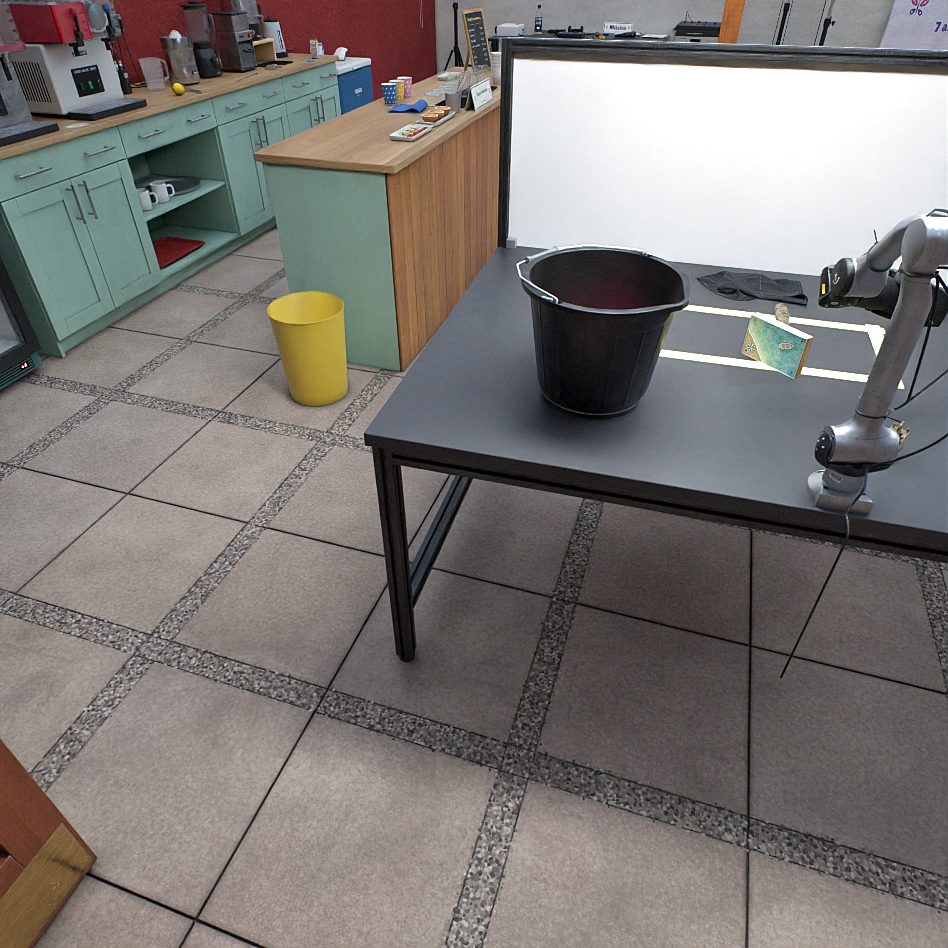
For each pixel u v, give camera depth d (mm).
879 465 1134
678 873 1443
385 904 1399
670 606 2019
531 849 1482
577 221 2119
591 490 1332
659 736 1691
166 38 3742
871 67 1691
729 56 1733
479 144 3492
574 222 2123
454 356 1636
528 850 1480
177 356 3231
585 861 1463
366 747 1670
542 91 1927
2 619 1986
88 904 1399
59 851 1343
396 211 2699
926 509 1195
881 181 1830
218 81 4009
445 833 1509
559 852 1477
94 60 3250
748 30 6869
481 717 1733
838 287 1185
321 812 1546
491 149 3696
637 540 2240
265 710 1750
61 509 2369
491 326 1761
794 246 1988
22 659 1875
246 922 1374
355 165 2569
